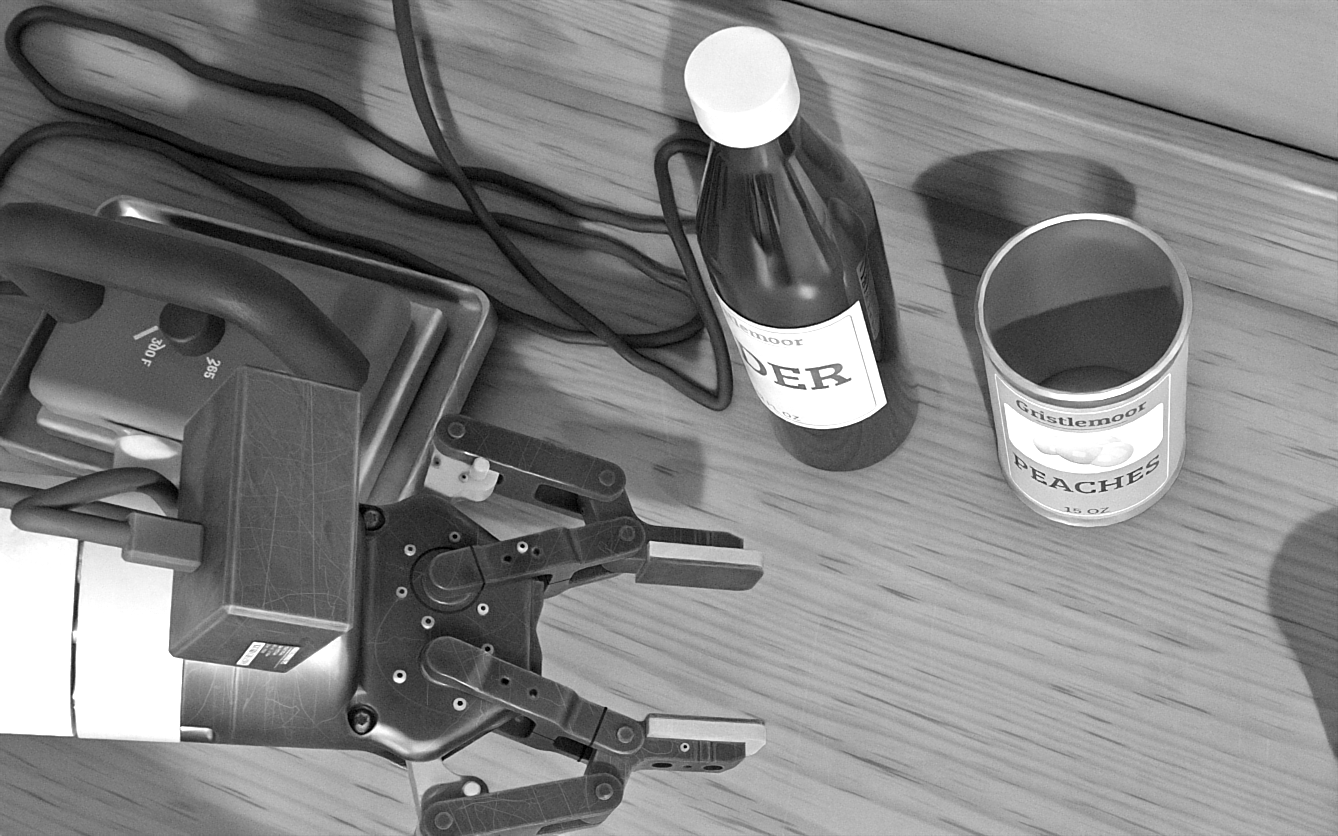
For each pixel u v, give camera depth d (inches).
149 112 36.01
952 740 30.48
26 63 36.42
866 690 30.90
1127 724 30.23
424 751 23.02
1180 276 27.50
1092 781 30.01
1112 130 29.46
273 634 19.53
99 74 36.42
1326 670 30.12
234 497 19.13
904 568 31.46
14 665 21.19
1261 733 29.93
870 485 31.99
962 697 30.67
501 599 23.73
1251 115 28.88
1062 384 32.02
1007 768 30.23
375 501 32.42
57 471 33.87
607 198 34.28
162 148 35.45
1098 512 30.77
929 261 33.15
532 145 34.81
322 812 31.33
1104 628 30.75
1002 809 30.04
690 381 32.97
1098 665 30.58
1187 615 30.66
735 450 32.47
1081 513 30.83
